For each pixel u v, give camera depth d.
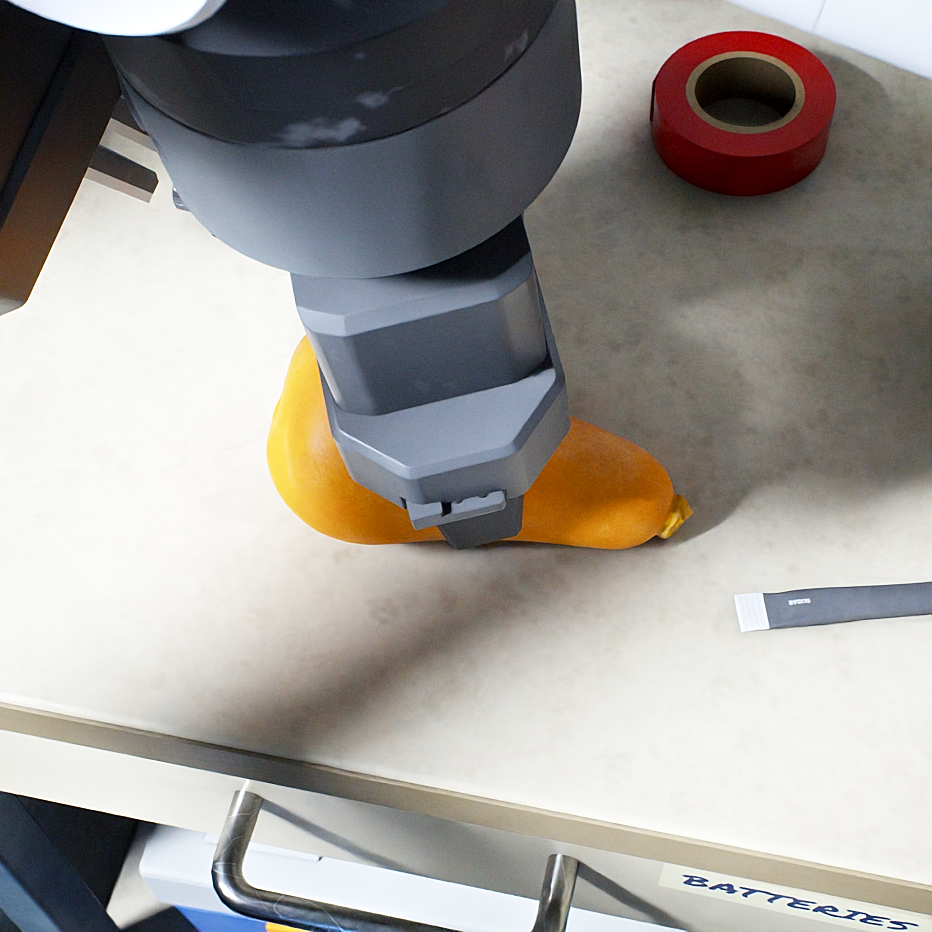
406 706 0.441
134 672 0.450
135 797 0.534
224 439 0.492
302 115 0.260
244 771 0.449
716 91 0.559
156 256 0.532
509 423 0.352
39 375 0.507
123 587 0.464
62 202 0.387
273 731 0.439
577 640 0.451
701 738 0.434
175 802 0.529
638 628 0.452
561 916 0.480
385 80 0.255
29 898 0.762
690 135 0.529
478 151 0.282
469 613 0.457
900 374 0.498
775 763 0.429
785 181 0.537
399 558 0.467
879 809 0.422
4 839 0.714
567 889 0.484
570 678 0.445
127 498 0.481
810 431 0.487
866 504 0.472
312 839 0.531
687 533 0.469
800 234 0.529
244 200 0.288
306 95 0.255
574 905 0.530
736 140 0.527
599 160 0.550
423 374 0.344
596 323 0.512
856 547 0.465
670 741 0.434
